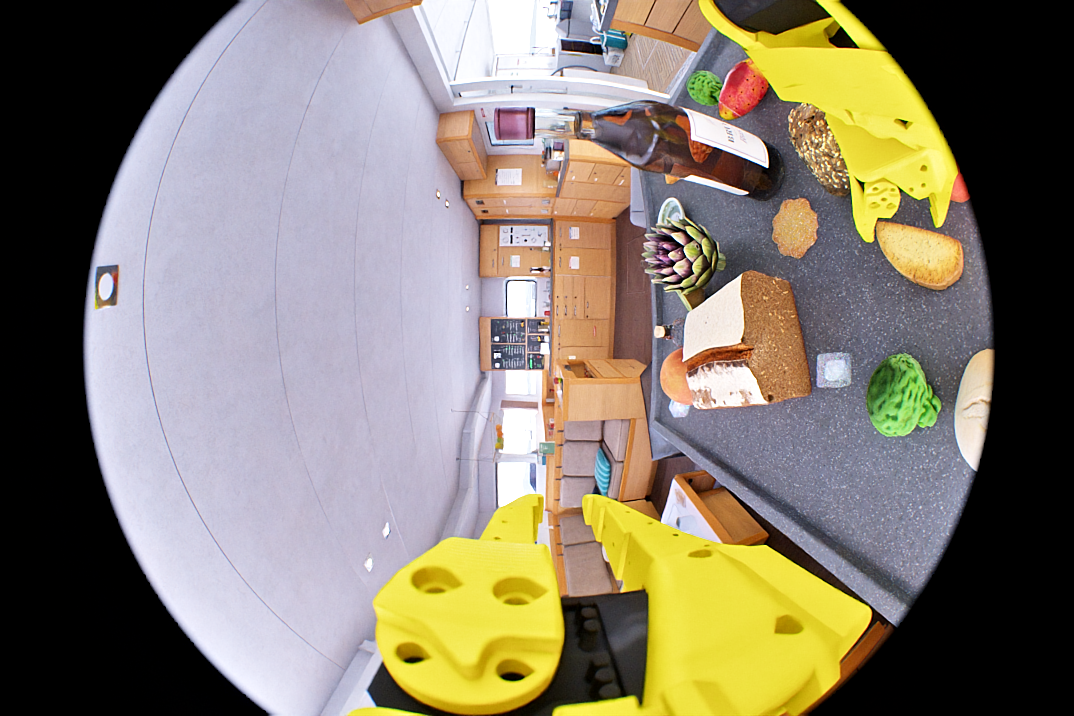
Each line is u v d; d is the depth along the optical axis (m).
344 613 0.595
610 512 0.072
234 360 0.442
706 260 0.276
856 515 0.084
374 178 1.113
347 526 0.868
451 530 2.171
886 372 0.071
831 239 0.136
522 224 3.772
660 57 1.441
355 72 0.639
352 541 0.868
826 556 0.091
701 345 0.248
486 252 3.829
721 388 0.220
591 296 3.678
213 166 0.231
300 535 0.570
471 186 2.723
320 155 0.673
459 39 1.792
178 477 0.171
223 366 0.398
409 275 1.723
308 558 0.561
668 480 2.004
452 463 2.670
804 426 0.175
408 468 1.635
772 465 0.209
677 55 1.202
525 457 3.274
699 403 0.260
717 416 0.327
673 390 0.341
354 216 1.015
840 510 0.104
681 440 0.399
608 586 1.744
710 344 0.229
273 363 0.609
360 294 1.153
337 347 0.983
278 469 0.565
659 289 0.515
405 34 0.787
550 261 3.586
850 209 0.105
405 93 1.145
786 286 0.197
